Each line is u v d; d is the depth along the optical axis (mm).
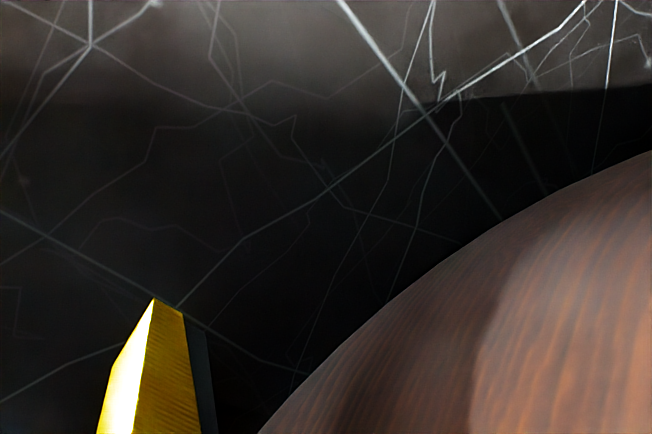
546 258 79
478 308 79
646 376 60
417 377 76
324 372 97
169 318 71
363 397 80
